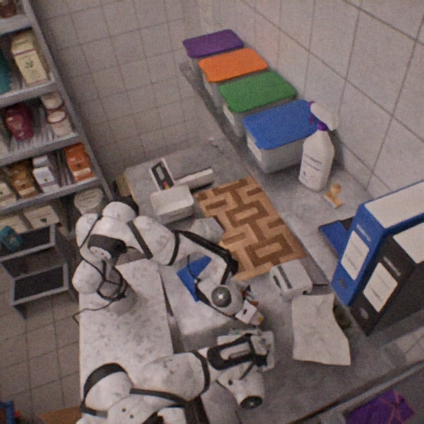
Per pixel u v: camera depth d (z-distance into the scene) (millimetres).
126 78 2564
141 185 1967
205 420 1979
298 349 1307
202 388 853
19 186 2324
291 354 1311
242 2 1486
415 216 645
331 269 941
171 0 2303
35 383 2189
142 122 2863
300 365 1283
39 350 2329
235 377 1018
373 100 947
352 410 973
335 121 938
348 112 1066
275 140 1099
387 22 807
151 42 2449
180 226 1751
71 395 2127
